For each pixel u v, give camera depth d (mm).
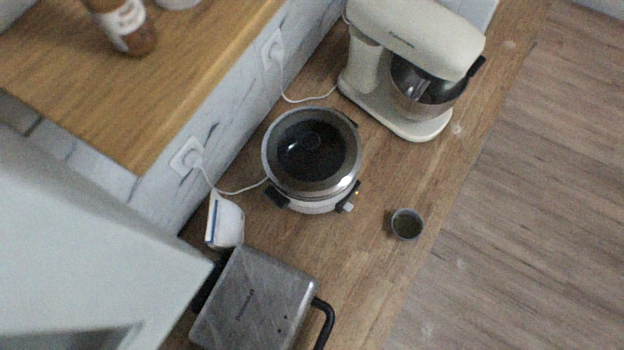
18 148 225
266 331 786
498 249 1833
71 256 173
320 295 919
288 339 782
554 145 2026
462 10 1006
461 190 1946
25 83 370
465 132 1070
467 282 1781
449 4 1005
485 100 1106
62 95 364
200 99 379
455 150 1050
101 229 182
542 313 1724
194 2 397
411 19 786
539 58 2231
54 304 179
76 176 310
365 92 1080
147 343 307
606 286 1760
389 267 939
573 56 2231
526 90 2154
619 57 2221
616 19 2323
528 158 2002
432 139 1064
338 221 985
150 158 355
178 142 772
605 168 1972
